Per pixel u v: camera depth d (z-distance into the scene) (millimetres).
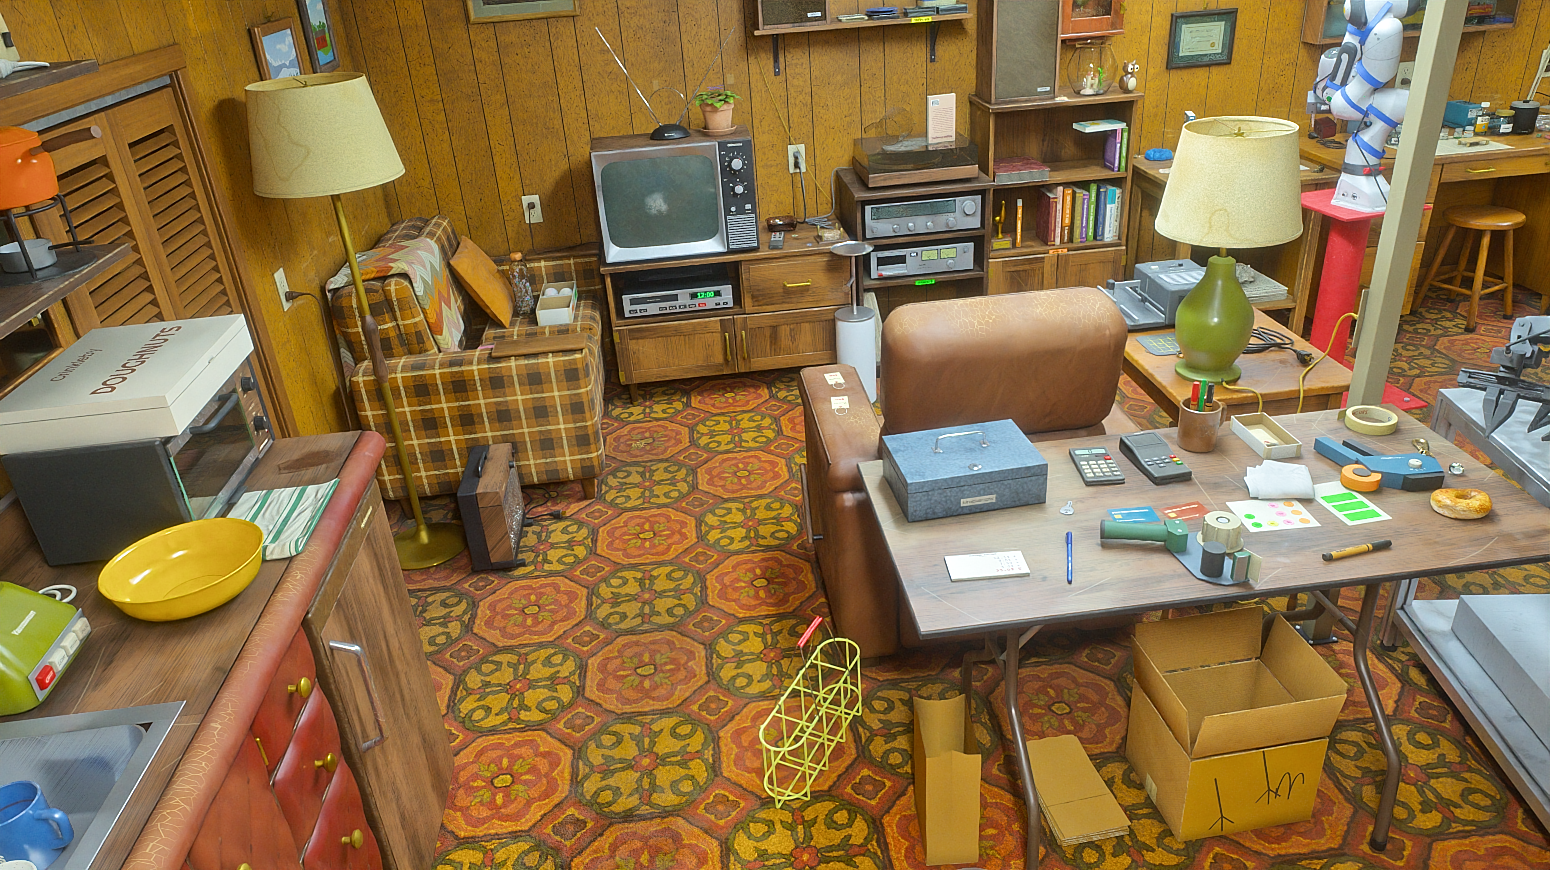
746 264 4066
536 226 4392
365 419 3383
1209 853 2186
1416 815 2238
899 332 2253
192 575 1673
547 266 4293
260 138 2715
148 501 1680
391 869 2007
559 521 3551
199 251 2659
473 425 3432
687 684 2766
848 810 2351
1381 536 1887
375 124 2816
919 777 2231
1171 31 4311
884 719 2601
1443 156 4128
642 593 3147
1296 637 2243
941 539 1970
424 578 3295
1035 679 2696
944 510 2027
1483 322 4540
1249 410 2540
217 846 1360
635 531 3463
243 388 1963
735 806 2382
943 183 4069
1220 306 2446
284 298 3090
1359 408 2283
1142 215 4672
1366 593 2101
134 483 1664
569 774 2504
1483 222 4310
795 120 4317
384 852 1984
